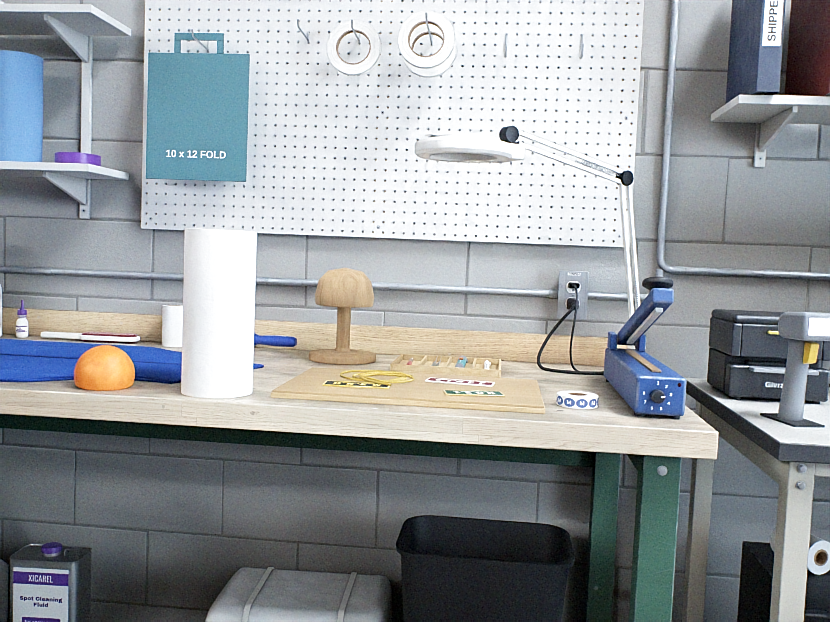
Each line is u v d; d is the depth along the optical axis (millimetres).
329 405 1350
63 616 1953
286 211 2064
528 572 1654
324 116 2039
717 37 1954
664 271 2002
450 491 2093
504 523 1893
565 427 1288
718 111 1880
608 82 1961
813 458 1253
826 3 1700
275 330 2089
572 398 1410
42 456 2205
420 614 1694
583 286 1976
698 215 1985
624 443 1280
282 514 2144
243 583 1882
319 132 2043
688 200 1985
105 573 2208
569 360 2015
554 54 1970
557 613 1675
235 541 2162
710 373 1781
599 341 2004
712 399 1658
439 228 2026
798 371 1404
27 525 2224
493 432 1301
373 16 2010
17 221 2172
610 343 1717
